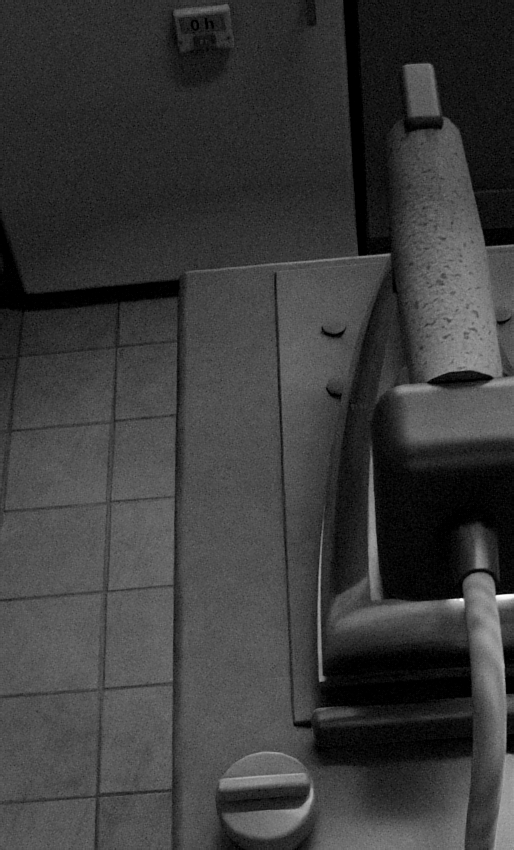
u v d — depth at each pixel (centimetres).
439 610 47.1
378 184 188.3
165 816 165.3
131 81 171.8
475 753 39.2
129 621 179.7
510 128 181.1
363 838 49.1
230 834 48.1
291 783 46.8
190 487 57.5
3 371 204.0
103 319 207.7
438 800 49.6
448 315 41.7
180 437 59.1
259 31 166.0
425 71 47.5
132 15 163.0
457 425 40.0
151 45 167.0
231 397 59.9
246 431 58.8
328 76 172.6
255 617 54.1
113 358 203.4
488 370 41.1
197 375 60.7
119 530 187.3
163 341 204.5
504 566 44.6
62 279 202.7
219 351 61.3
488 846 41.8
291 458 57.5
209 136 180.4
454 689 51.4
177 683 52.9
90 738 171.4
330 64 170.9
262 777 47.0
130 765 169.0
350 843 49.0
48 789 168.4
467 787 49.8
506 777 49.8
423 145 45.9
